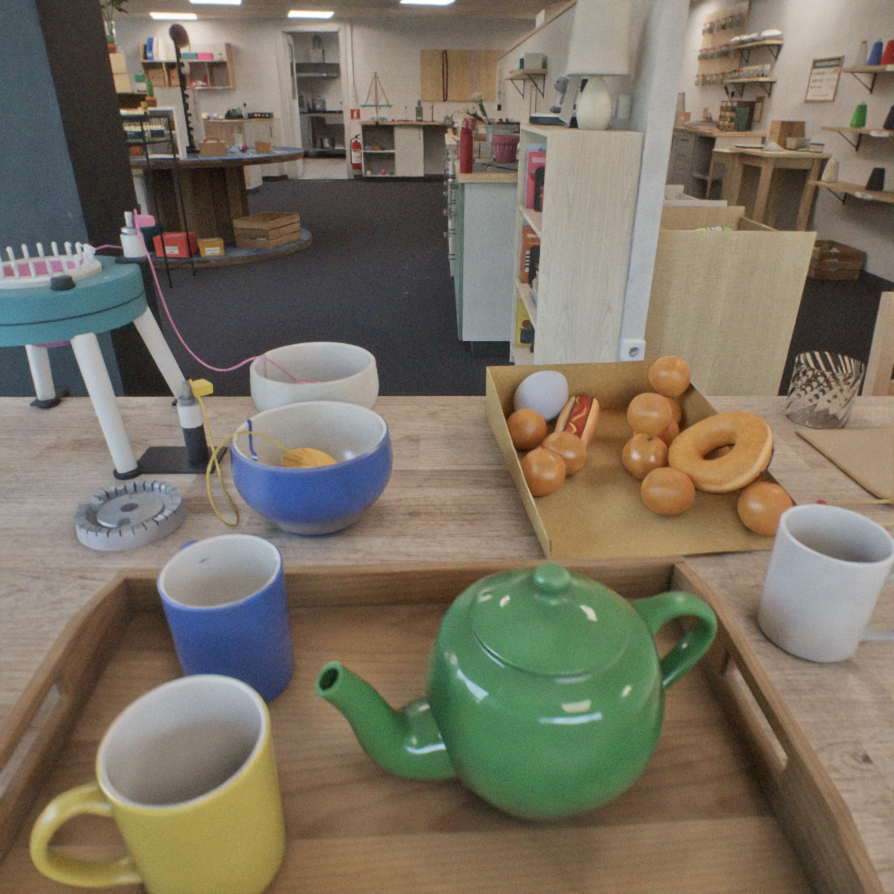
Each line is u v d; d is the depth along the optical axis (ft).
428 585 1.761
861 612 1.559
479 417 2.917
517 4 27.225
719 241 7.441
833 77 16.669
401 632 1.695
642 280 7.338
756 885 1.140
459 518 2.213
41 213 5.807
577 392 2.946
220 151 16.418
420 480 2.432
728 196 19.621
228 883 1.049
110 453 2.606
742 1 21.735
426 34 32.222
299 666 1.591
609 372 2.918
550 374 2.750
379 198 28.154
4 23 5.139
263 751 1.030
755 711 1.511
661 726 1.172
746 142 20.398
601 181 6.903
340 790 1.302
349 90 33.304
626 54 6.521
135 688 1.525
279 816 1.138
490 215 9.669
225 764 1.247
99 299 2.306
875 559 1.636
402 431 2.791
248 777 0.997
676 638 1.679
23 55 5.244
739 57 21.812
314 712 1.471
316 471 1.873
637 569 1.771
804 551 1.548
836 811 1.082
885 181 14.786
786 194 19.132
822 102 17.224
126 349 6.648
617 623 1.157
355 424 2.295
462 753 1.127
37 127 5.489
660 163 6.783
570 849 1.199
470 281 10.111
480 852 1.194
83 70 5.792
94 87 5.984
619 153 6.780
